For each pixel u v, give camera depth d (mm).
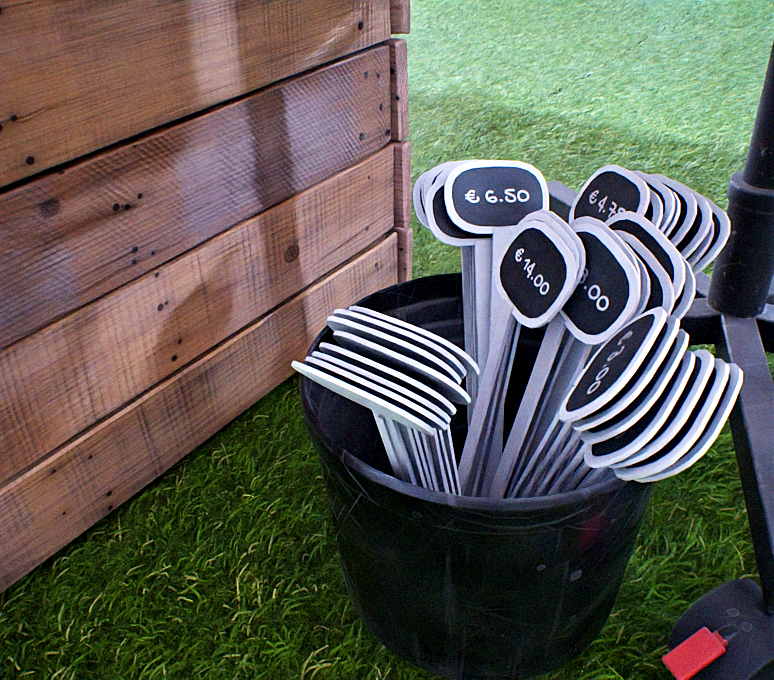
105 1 450
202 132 539
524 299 403
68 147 461
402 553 404
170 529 590
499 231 476
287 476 614
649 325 328
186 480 630
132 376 560
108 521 595
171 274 559
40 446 516
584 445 360
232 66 541
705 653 408
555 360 423
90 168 478
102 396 544
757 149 523
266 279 643
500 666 445
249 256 618
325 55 613
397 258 789
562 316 390
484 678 454
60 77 443
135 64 479
